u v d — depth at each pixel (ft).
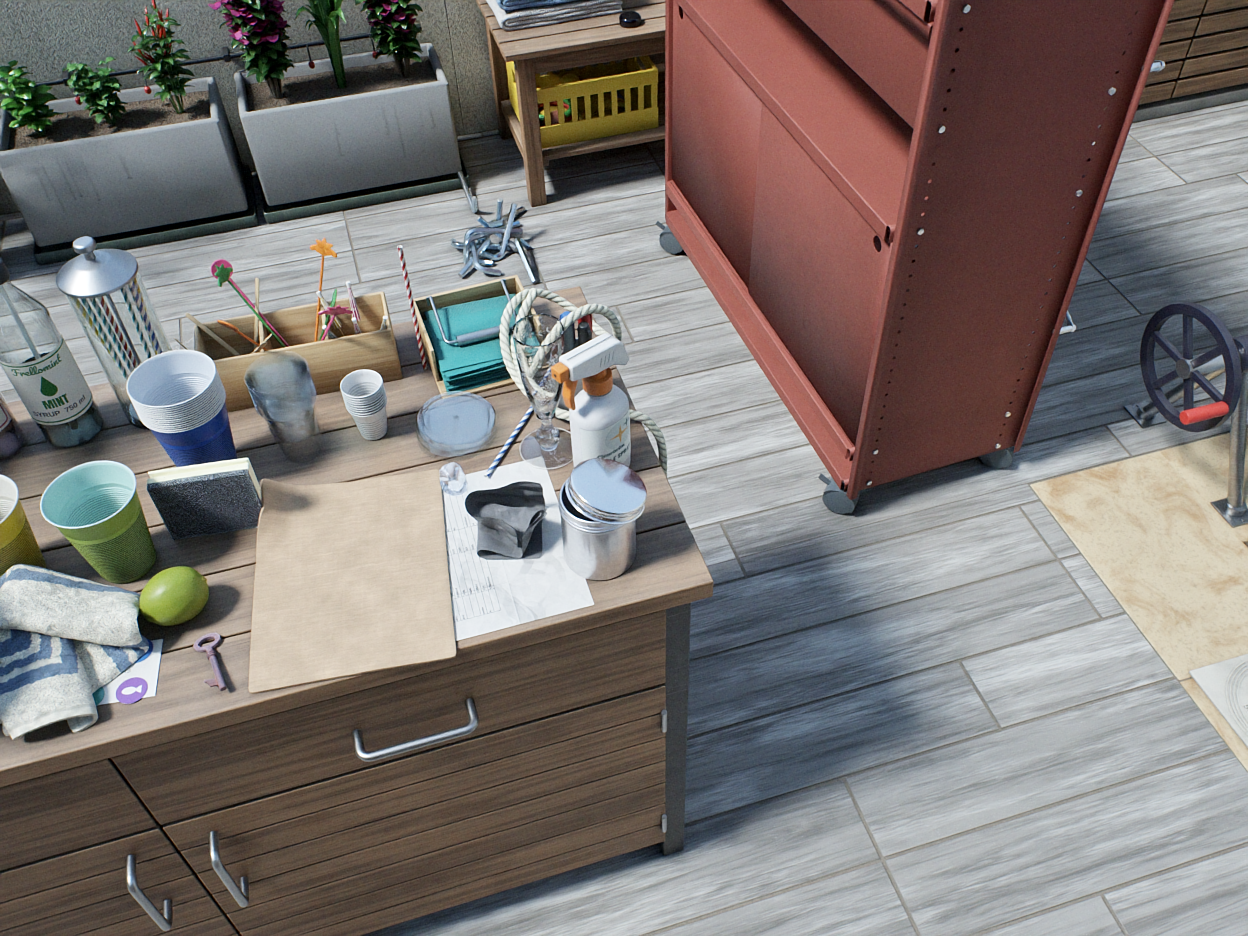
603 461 3.982
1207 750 6.246
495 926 5.663
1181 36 10.225
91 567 4.168
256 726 3.919
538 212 10.018
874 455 7.094
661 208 10.018
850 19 5.782
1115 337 8.665
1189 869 5.790
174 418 4.043
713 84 7.750
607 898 5.747
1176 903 5.672
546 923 5.667
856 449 6.948
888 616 6.912
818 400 7.323
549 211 10.025
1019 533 7.343
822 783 6.163
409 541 4.198
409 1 9.492
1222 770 6.162
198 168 9.463
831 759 6.254
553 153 9.831
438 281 9.354
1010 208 5.949
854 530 7.393
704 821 6.024
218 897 4.681
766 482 7.706
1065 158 5.829
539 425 4.632
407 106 9.622
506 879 5.391
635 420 4.640
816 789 6.134
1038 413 8.110
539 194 10.002
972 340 6.618
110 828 4.091
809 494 7.621
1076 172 5.928
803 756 6.270
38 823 3.937
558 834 5.218
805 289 7.107
